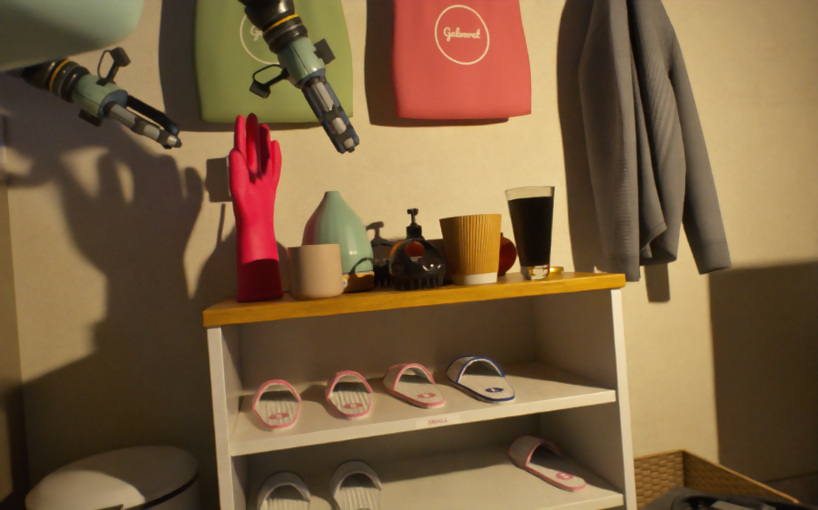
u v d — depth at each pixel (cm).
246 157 91.8
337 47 109.4
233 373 93.1
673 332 133.2
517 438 115.0
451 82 113.5
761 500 77.6
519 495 96.1
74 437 105.1
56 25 18.9
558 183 127.3
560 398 91.6
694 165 115.9
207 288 110.6
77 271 105.6
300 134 114.9
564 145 127.7
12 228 103.3
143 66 108.6
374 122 118.3
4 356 96.7
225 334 85.6
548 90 127.0
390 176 118.9
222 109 104.2
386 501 97.5
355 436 84.2
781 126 140.7
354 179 117.2
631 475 93.5
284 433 83.4
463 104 113.9
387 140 118.8
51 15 18.4
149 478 87.6
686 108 117.0
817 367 142.1
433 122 121.1
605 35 120.8
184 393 109.4
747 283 137.9
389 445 116.3
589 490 96.1
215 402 79.4
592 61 122.1
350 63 110.8
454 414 87.6
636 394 130.9
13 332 100.5
